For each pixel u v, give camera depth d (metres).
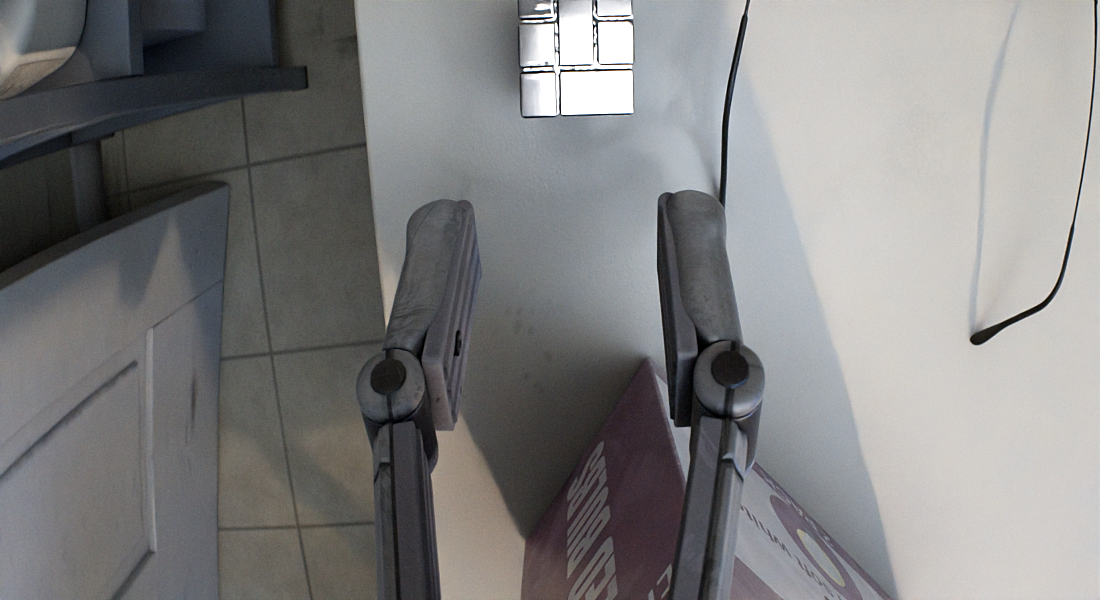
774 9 0.230
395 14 0.234
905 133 0.235
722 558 0.110
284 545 1.255
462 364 0.151
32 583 0.642
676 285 0.143
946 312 0.244
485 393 0.254
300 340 1.193
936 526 0.258
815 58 0.232
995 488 0.255
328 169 1.147
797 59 0.232
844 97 0.234
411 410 0.132
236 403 1.215
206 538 1.191
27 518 0.639
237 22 0.975
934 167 0.236
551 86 0.162
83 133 1.005
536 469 0.258
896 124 0.234
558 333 0.250
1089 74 0.226
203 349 1.115
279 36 1.114
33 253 0.955
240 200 1.158
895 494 0.256
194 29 0.942
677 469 0.179
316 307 1.183
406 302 0.146
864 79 0.232
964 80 0.231
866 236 0.241
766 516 0.207
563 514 0.239
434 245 0.154
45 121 0.475
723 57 0.233
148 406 0.953
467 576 0.265
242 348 1.199
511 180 0.242
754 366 0.129
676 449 0.188
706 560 0.109
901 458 0.253
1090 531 0.258
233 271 1.178
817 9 0.229
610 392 0.252
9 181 0.883
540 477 0.258
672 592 0.109
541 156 0.240
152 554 0.983
